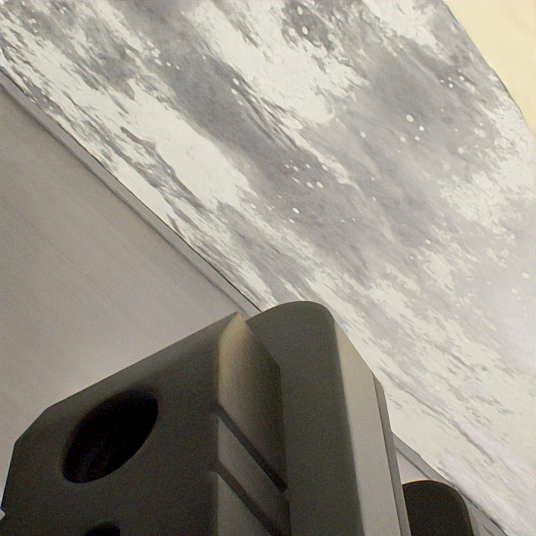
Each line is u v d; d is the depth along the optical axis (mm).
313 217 347
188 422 58
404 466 424
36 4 362
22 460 63
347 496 58
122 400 64
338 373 66
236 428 58
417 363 372
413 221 314
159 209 413
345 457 60
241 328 67
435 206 302
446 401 378
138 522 53
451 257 315
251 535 53
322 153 319
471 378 357
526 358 327
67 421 64
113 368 397
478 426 377
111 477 57
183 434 57
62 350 393
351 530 56
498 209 285
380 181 310
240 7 294
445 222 305
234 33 303
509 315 317
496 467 390
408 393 393
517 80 218
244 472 56
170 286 415
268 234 374
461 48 252
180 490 54
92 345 398
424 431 405
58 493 59
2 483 371
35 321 393
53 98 403
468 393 365
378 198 317
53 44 375
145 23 329
